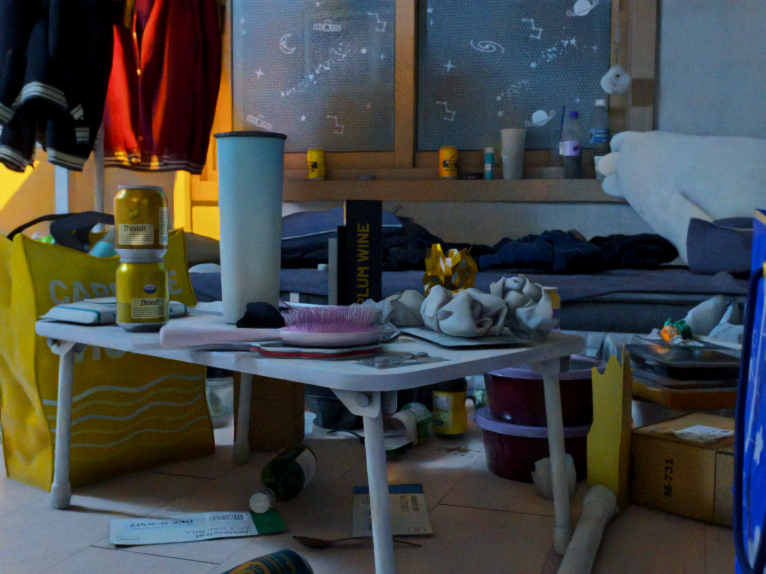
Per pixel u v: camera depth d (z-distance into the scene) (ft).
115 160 9.808
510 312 3.836
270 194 4.063
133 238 3.769
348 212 5.940
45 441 4.638
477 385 6.963
